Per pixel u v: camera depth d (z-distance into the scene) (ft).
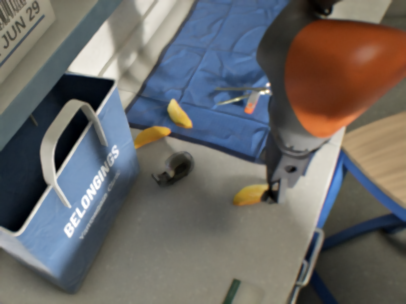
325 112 1.361
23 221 2.831
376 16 3.164
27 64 1.465
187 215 2.677
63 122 1.855
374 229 4.321
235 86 3.226
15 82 1.420
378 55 1.187
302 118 1.488
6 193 2.591
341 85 1.239
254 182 2.654
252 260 2.340
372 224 4.317
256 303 2.167
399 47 1.194
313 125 1.477
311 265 2.502
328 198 3.241
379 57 1.187
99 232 2.637
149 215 2.774
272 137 1.870
